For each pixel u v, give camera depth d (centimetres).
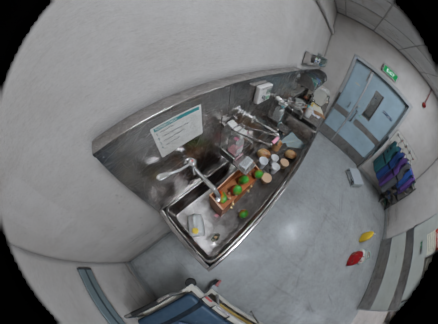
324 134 272.8
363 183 193.0
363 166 203.2
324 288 85.6
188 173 71.7
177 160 57.5
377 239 107.7
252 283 106.2
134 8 12.8
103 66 19.0
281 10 39.1
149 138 38.9
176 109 40.0
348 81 157.6
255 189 108.1
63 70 9.8
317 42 100.4
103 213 45.7
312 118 148.7
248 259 125.3
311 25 65.7
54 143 16.1
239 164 75.3
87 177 31.7
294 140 143.7
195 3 21.3
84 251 39.9
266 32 48.3
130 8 12.1
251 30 42.6
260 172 84.9
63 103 14.5
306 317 60.5
